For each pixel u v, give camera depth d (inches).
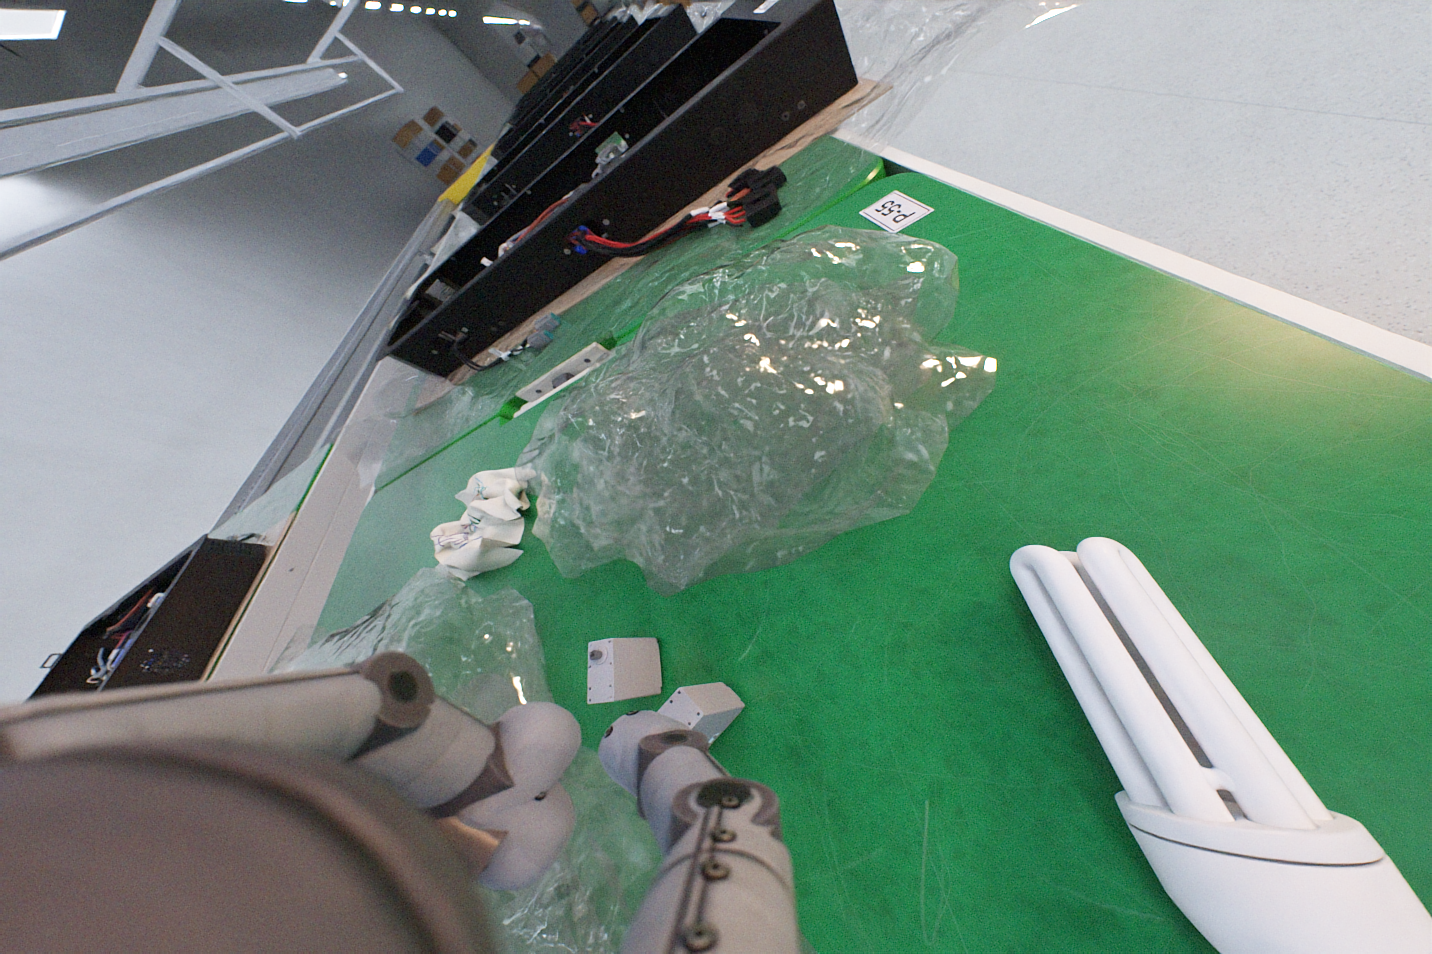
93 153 61.84
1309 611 5.64
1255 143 39.43
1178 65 48.46
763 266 17.05
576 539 14.67
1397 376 6.29
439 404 31.04
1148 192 42.65
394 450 31.27
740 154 22.28
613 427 16.99
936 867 6.28
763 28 26.85
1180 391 7.61
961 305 11.03
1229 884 4.00
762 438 12.41
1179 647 5.11
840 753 7.60
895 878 6.45
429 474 25.12
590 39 94.40
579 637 12.33
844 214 15.86
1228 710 4.68
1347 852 3.83
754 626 9.66
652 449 14.93
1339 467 6.14
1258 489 6.47
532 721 3.60
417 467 26.82
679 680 9.98
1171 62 49.20
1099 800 5.79
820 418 11.64
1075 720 6.28
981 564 7.90
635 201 23.61
